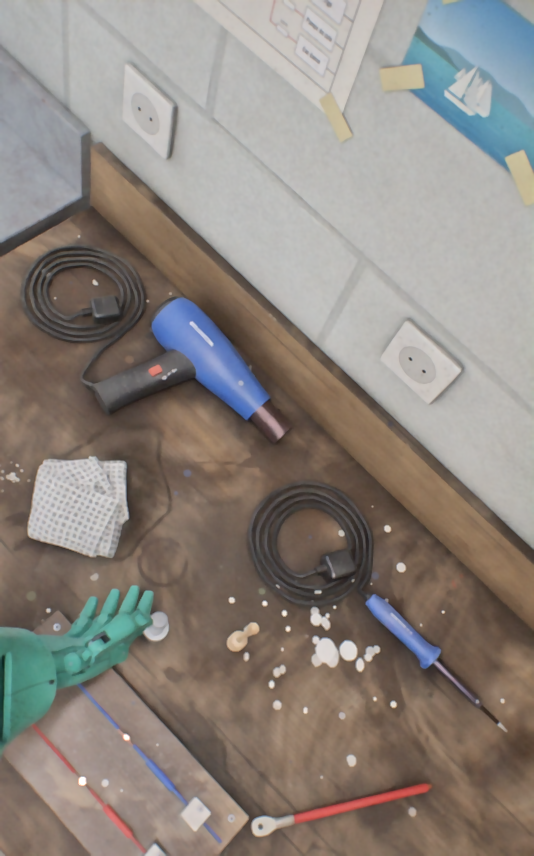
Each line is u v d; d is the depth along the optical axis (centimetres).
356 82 66.3
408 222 72.1
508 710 92.8
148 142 92.7
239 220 90.9
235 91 77.7
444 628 95.6
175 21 77.5
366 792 84.6
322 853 80.8
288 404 104.6
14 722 54.4
